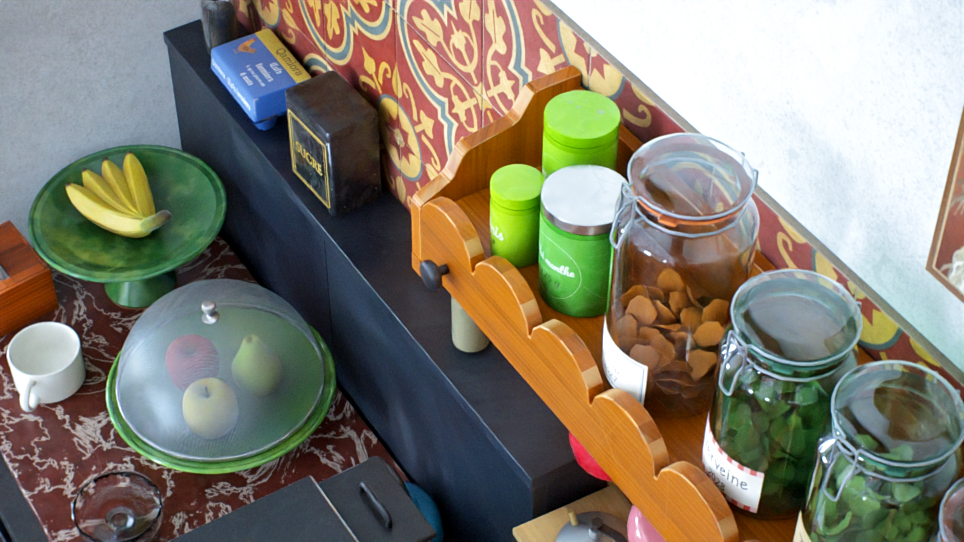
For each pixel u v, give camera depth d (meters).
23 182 2.584
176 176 2.554
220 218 2.463
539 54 1.780
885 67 1.309
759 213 1.527
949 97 1.255
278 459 2.338
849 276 1.447
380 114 2.226
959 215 1.275
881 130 1.344
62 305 2.553
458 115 2.014
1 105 2.474
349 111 2.183
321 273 2.329
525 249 1.637
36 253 2.516
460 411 2.062
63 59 2.487
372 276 2.175
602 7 1.654
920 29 1.255
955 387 1.364
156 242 2.470
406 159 2.207
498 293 1.609
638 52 1.628
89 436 2.366
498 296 1.612
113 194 2.486
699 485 1.408
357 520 1.915
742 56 1.477
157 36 2.560
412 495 2.206
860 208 1.409
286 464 2.332
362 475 1.962
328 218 2.254
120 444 2.356
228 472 2.203
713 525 1.401
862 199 1.402
